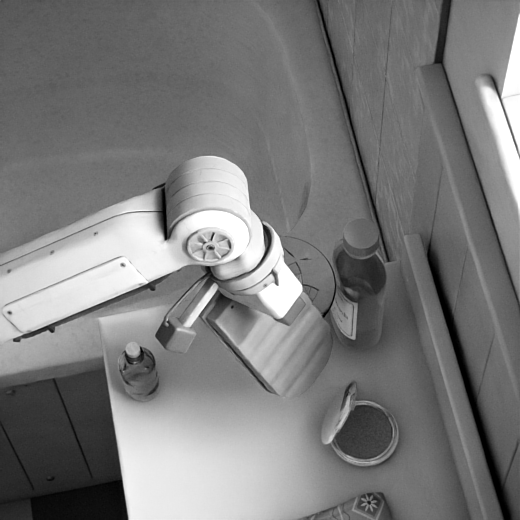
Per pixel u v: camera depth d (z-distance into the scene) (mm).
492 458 1458
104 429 2110
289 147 2142
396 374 1572
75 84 2363
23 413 2003
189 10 2217
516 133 1189
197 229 1167
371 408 1542
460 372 1490
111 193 2449
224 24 2219
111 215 1205
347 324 1532
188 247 1176
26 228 2420
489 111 1202
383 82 1701
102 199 2444
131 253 1190
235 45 2246
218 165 1196
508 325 1265
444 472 1517
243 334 1349
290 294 1273
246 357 1361
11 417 2006
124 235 1191
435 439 1534
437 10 1349
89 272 1202
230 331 1335
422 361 1578
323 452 1531
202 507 1505
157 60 2326
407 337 1593
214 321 1319
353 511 1472
